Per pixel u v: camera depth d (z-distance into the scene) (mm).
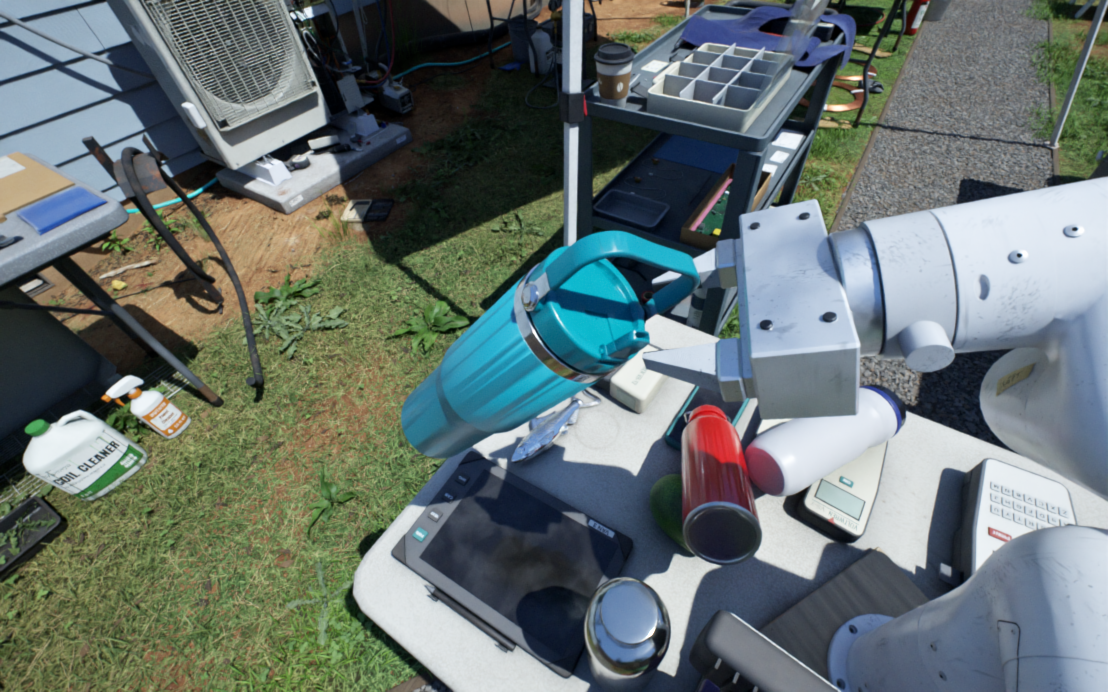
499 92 3396
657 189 1500
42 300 2434
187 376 1552
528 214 2369
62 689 1144
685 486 505
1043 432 224
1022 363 260
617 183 1534
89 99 2290
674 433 678
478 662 518
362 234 2304
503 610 539
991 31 3729
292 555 1313
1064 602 264
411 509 635
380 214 2390
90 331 1980
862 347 245
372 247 2246
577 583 554
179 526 1369
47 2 2072
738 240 321
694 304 1448
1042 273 204
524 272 2081
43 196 1225
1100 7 2143
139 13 1914
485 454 684
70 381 1728
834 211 2276
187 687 1138
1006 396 260
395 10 3452
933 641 356
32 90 2133
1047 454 227
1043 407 224
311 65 2624
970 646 327
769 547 582
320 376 1677
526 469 665
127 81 2380
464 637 534
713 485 471
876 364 1673
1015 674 271
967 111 2873
